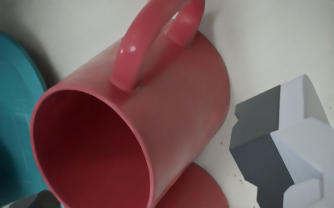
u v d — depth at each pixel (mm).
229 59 355
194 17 333
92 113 369
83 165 355
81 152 357
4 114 470
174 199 373
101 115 376
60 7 398
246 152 101
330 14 313
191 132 322
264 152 101
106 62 309
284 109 101
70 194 339
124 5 373
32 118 314
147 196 342
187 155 325
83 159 357
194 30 336
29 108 453
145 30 278
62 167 343
